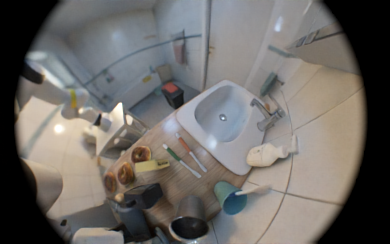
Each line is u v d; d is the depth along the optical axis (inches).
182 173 7.70
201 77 54.27
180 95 44.09
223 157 7.81
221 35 21.37
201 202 4.74
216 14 12.11
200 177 6.89
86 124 13.52
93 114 8.70
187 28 25.67
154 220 3.04
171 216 3.84
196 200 4.80
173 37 34.68
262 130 8.83
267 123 7.39
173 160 8.73
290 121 4.20
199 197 5.66
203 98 13.98
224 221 2.39
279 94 9.07
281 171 2.44
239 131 10.89
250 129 9.50
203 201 5.26
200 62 43.74
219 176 7.09
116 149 29.03
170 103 54.61
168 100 52.78
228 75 38.55
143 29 29.06
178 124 11.88
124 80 53.90
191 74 60.48
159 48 57.24
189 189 6.40
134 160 7.44
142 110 60.03
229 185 4.76
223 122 16.63
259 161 4.71
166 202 5.16
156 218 3.32
